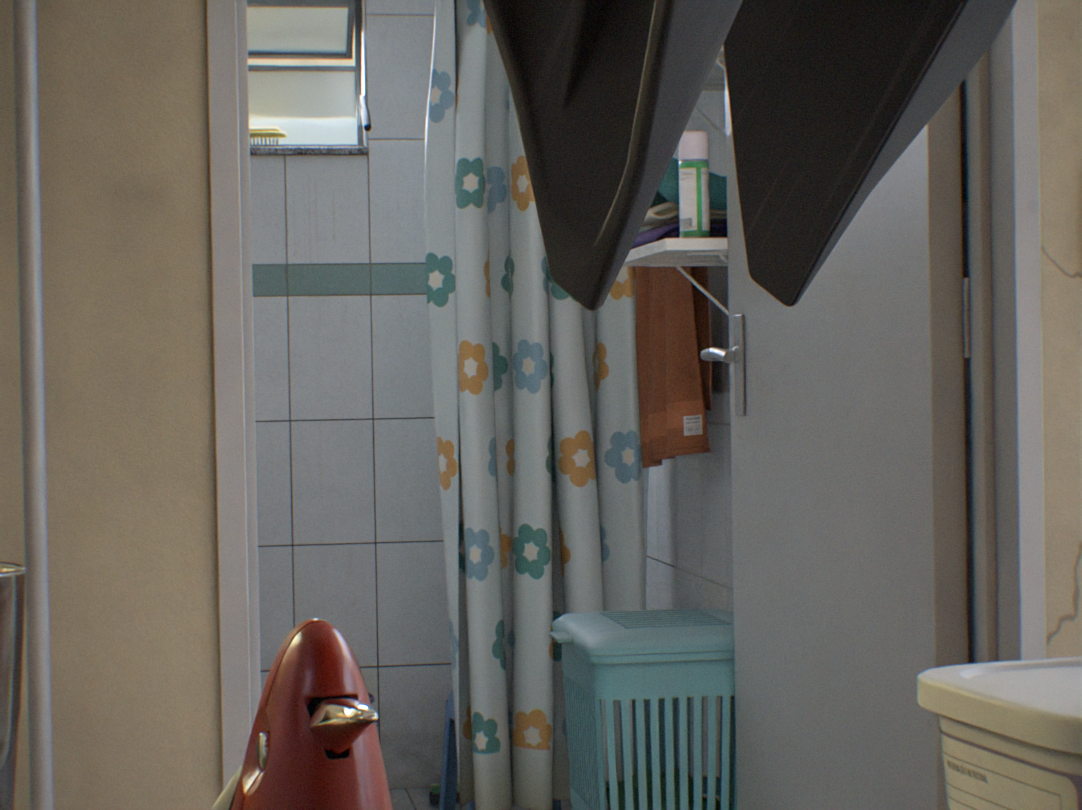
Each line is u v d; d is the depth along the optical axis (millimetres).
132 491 2103
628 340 4197
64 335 2091
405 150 5065
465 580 4318
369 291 5056
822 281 2738
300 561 5040
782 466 2923
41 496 2031
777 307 2930
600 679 3212
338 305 5045
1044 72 2246
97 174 2093
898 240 2465
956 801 720
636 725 3211
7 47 2078
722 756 3235
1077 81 2252
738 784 3171
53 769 2095
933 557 2378
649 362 3973
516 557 4214
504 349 4302
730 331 3162
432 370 4251
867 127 414
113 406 2099
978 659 2336
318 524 5045
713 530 3945
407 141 5066
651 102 355
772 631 2985
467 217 4149
